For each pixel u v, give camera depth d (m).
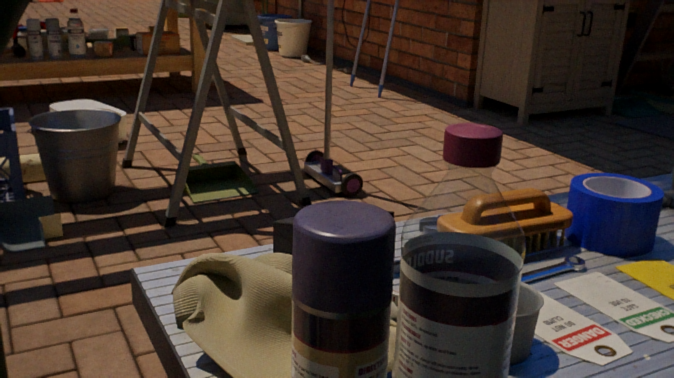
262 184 2.569
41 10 7.576
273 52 5.408
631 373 0.633
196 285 0.669
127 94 3.885
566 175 2.767
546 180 2.702
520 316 0.614
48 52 3.683
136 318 1.655
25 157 2.510
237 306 0.665
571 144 3.199
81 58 3.660
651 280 0.806
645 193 0.898
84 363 1.478
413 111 3.712
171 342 0.656
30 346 1.533
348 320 0.422
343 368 0.433
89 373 1.446
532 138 3.274
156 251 2.000
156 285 0.761
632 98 3.947
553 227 0.857
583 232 0.883
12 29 0.253
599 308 0.740
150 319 0.722
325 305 0.420
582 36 3.498
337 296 0.416
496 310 0.456
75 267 1.892
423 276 0.456
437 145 3.116
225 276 0.694
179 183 2.138
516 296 0.470
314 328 0.429
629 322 0.715
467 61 3.752
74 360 1.496
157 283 0.765
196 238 2.093
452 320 0.455
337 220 0.427
